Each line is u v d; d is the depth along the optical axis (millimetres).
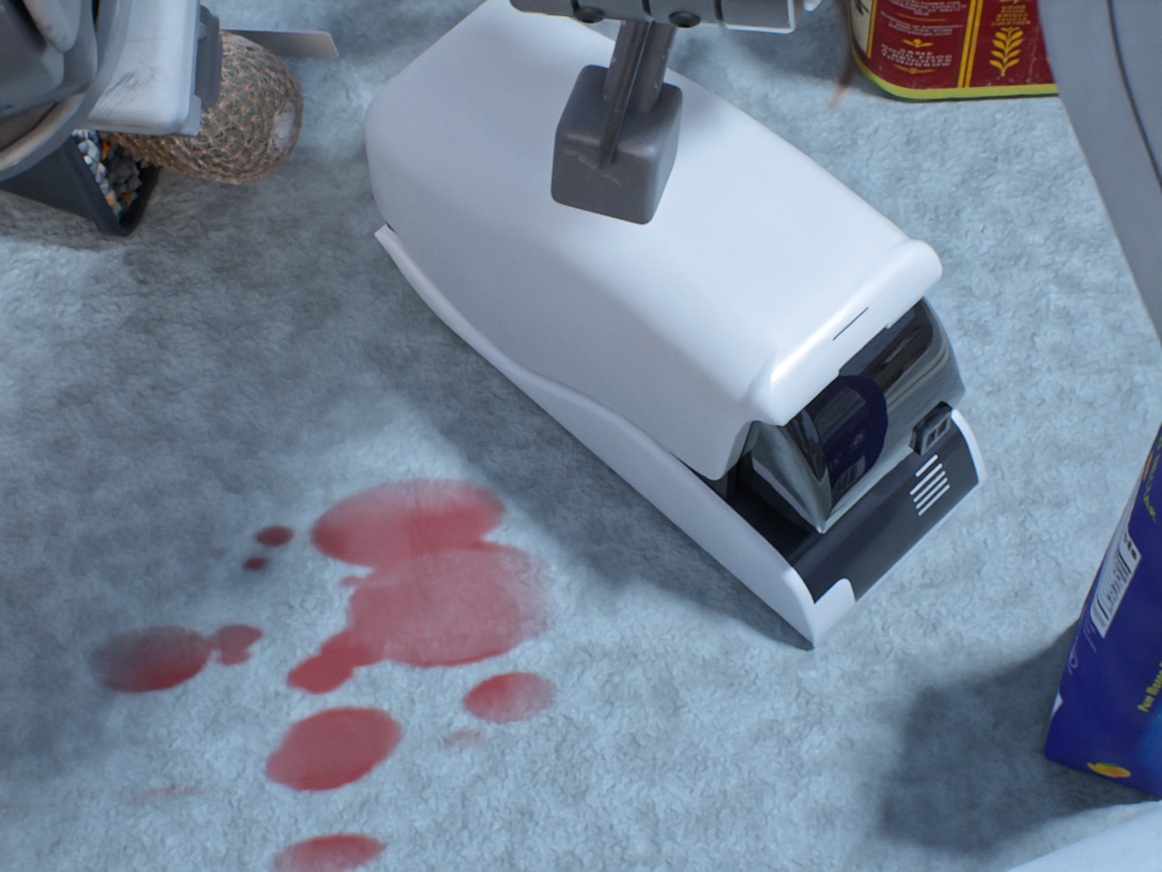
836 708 831
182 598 850
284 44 899
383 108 839
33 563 856
